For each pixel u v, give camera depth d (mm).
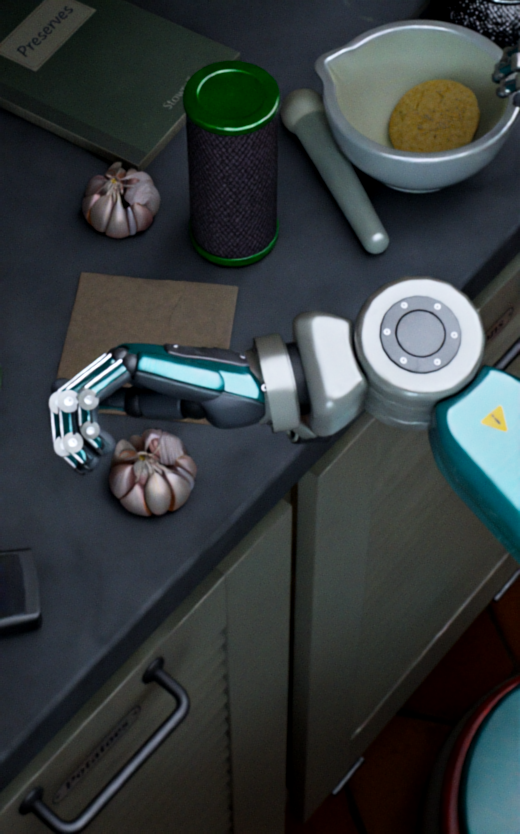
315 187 1350
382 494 1449
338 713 1682
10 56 1441
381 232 1294
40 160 1380
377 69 1368
